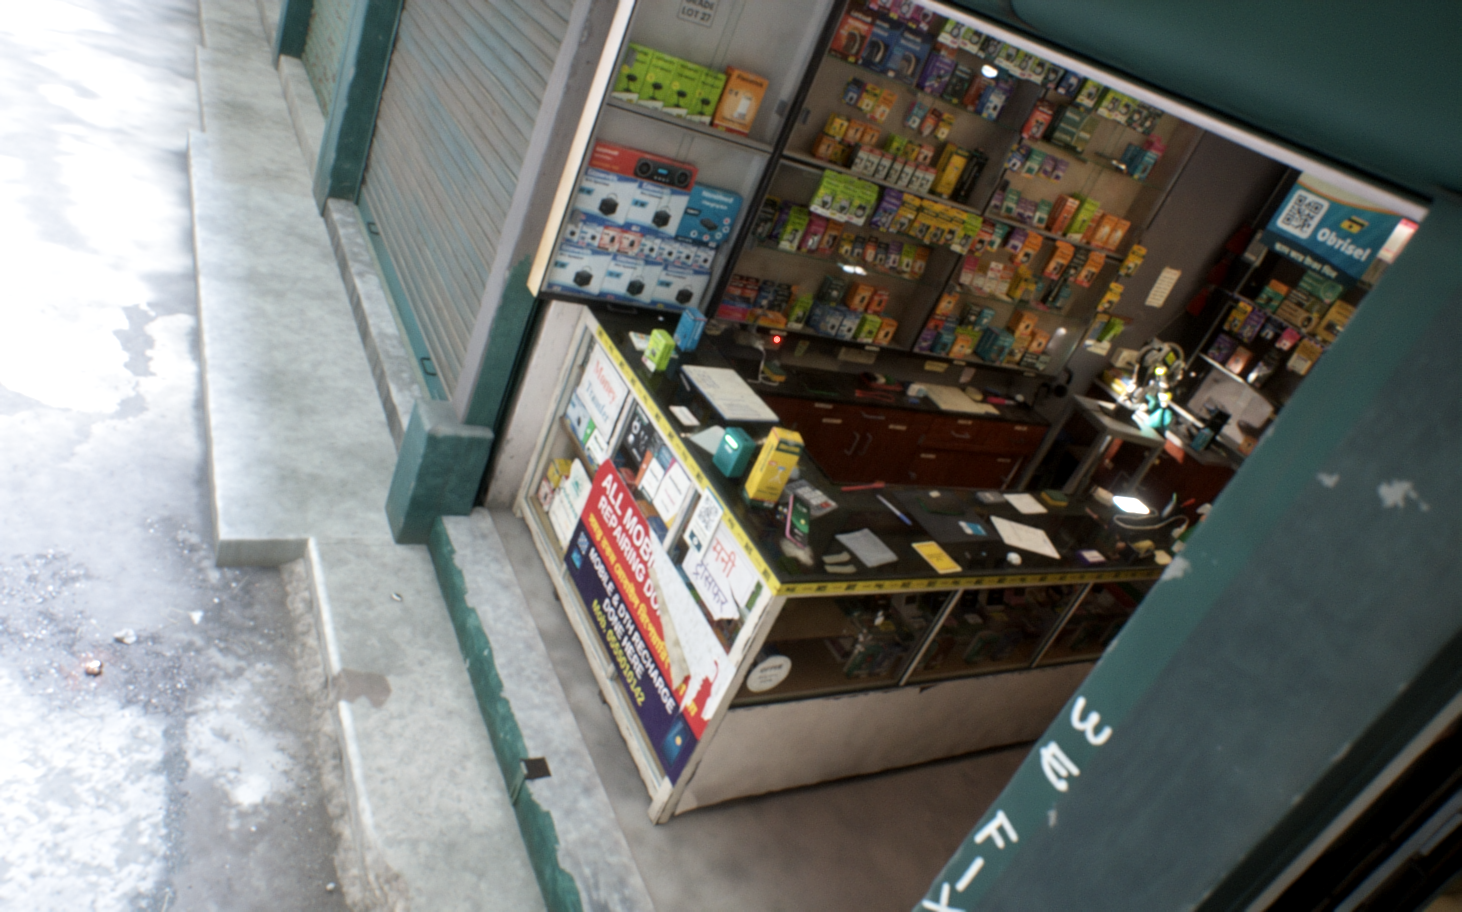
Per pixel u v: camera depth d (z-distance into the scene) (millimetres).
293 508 3376
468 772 2719
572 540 3195
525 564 3403
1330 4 954
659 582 2715
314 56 7311
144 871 2263
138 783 2441
